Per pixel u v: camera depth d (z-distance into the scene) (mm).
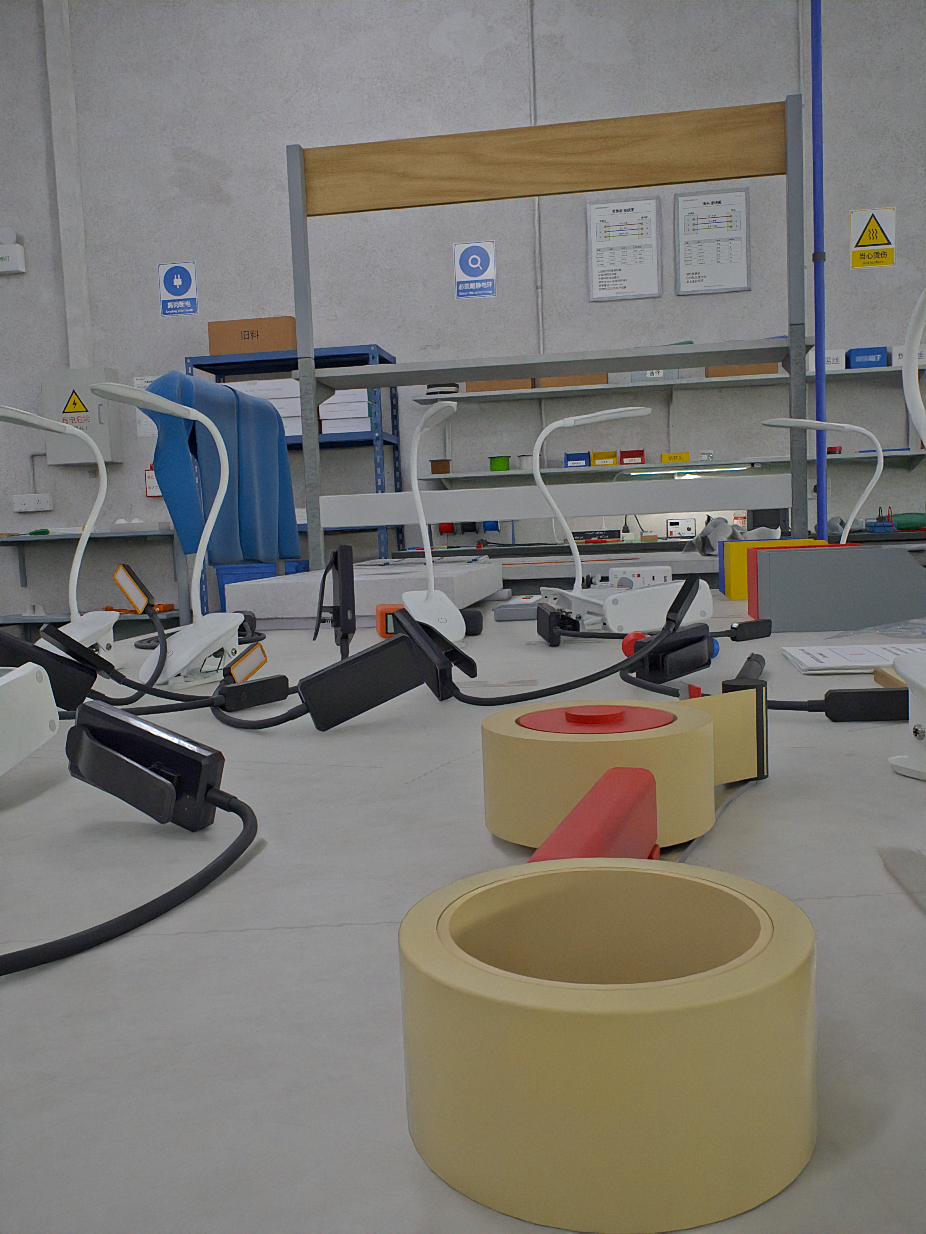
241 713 895
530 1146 223
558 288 5028
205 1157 254
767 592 1360
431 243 5095
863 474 4905
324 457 5272
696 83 4851
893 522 4275
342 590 995
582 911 304
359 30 5051
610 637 1224
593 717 492
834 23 4742
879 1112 261
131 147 5267
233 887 450
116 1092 286
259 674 1145
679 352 2252
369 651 798
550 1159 221
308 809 573
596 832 348
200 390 2489
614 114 4917
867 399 4871
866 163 4777
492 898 293
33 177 5356
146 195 5279
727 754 566
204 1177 246
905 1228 219
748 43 4803
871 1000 321
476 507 2319
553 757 458
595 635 1226
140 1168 251
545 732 476
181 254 5281
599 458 5008
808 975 239
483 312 5090
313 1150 255
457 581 1650
